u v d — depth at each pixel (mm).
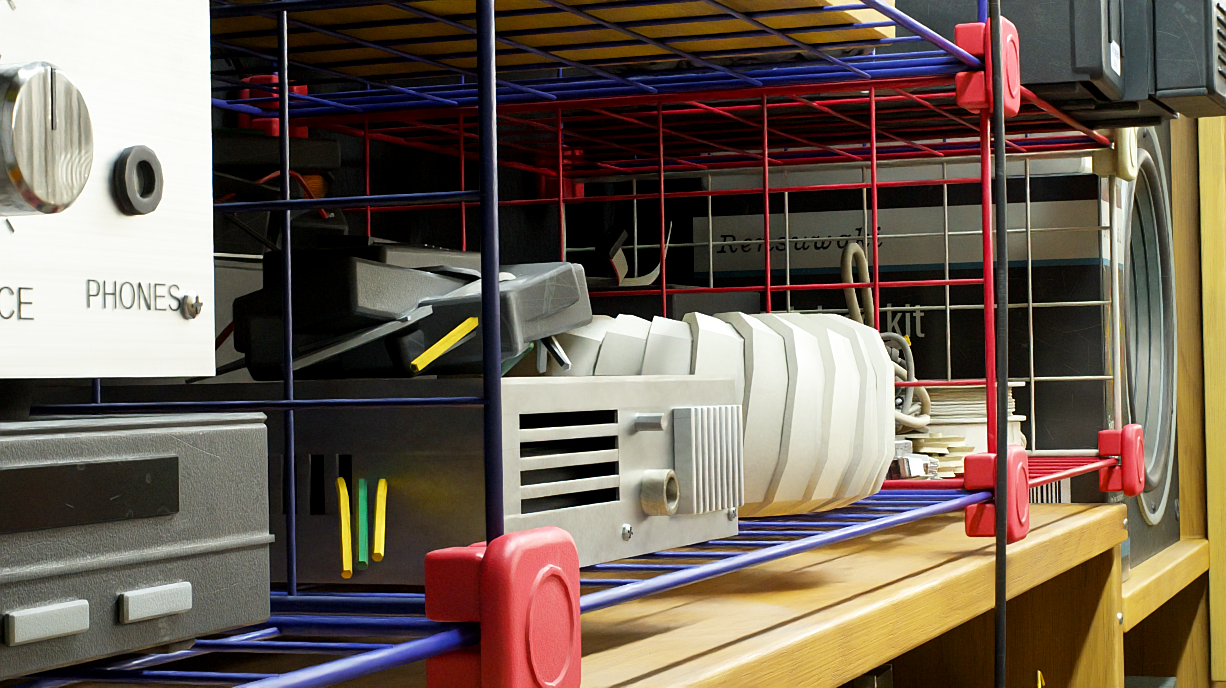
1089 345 1336
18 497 359
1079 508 1273
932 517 1219
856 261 1287
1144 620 1770
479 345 641
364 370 642
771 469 786
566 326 681
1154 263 1686
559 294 675
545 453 613
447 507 556
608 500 651
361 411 565
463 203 1053
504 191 1392
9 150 333
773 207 1401
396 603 482
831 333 806
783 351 793
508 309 641
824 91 994
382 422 563
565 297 677
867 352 831
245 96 1075
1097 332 1335
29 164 337
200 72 413
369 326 639
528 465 573
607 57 931
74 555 375
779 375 786
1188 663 1758
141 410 504
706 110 1111
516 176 1410
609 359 781
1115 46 1107
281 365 618
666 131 1176
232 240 863
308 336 642
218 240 860
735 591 817
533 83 992
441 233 1305
